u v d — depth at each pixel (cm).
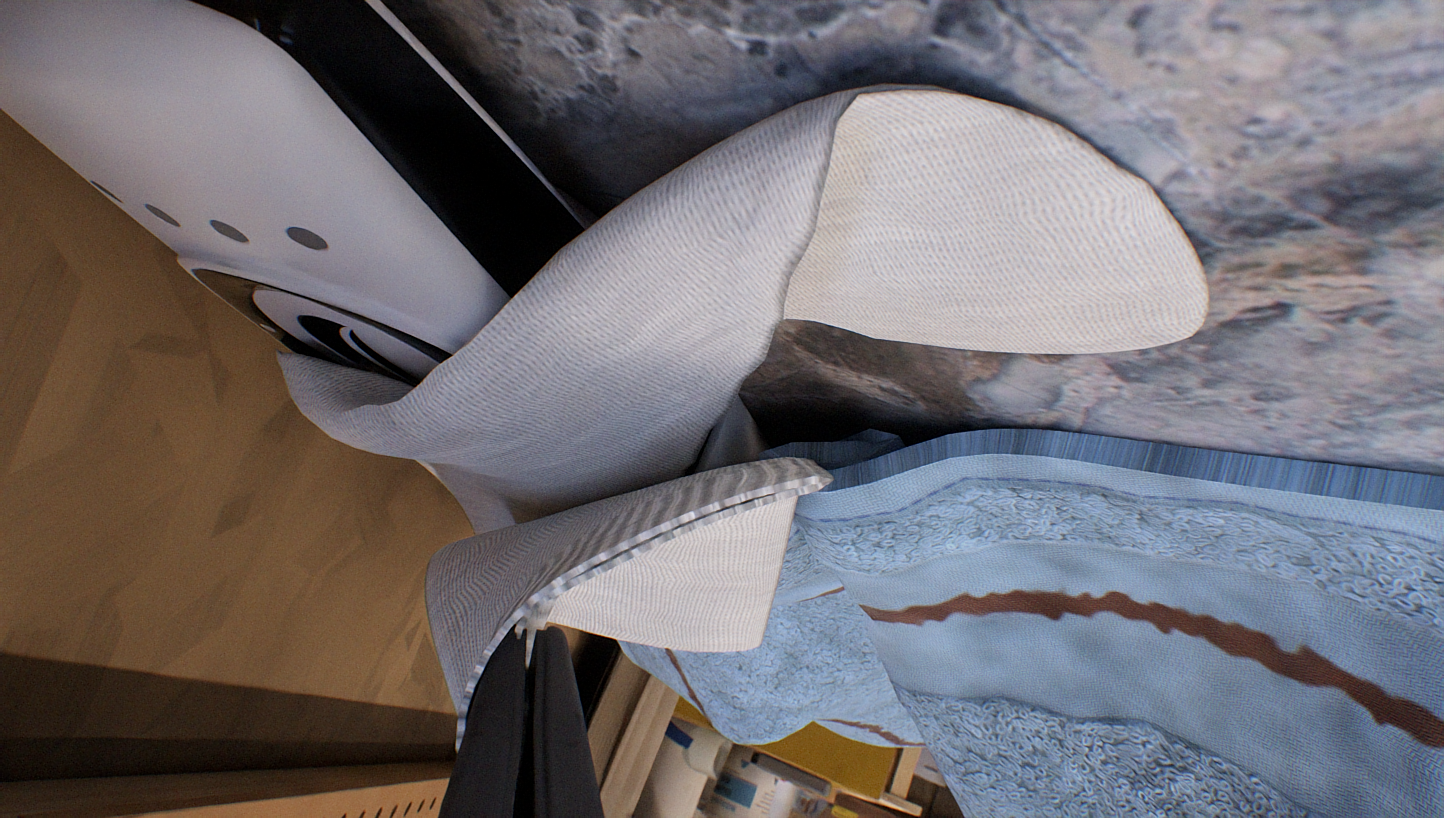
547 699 11.1
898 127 9.3
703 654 31.6
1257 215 9.0
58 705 26.1
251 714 37.1
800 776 193.9
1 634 23.2
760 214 9.7
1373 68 7.2
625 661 102.2
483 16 10.8
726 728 33.5
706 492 11.9
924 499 15.9
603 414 12.9
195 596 30.3
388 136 10.3
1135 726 18.2
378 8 10.0
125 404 24.1
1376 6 6.7
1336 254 9.0
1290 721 15.8
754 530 16.6
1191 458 13.4
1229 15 7.2
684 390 12.5
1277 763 16.3
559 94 11.6
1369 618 13.8
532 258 12.4
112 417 23.9
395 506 42.4
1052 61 8.3
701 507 11.2
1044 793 19.9
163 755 32.2
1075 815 19.7
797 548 19.2
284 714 39.9
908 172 9.9
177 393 25.8
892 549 17.0
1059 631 18.0
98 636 26.6
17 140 18.7
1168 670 17.2
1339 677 14.7
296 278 11.9
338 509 37.3
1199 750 17.5
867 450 16.8
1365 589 13.6
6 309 19.8
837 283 12.4
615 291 11.1
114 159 10.8
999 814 20.9
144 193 11.4
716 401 12.8
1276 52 7.4
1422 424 10.9
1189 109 8.2
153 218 12.2
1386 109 7.4
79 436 23.1
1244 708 16.4
